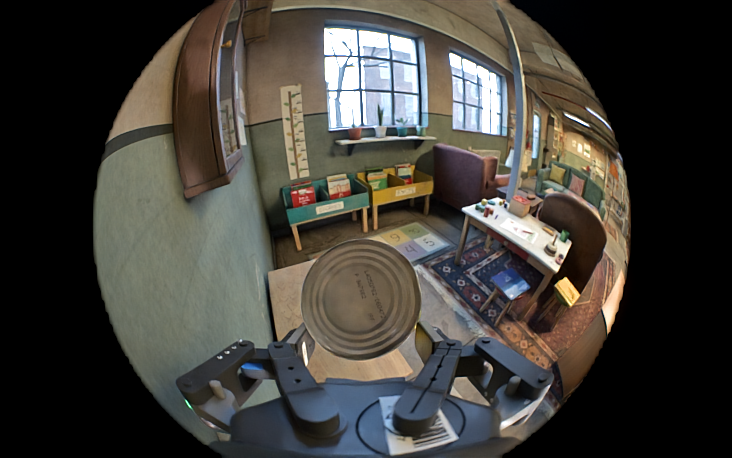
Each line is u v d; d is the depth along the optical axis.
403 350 1.065
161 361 0.094
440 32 1.667
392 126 2.154
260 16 0.617
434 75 2.028
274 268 1.632
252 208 1.246
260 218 1.553
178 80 0.182
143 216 0.153
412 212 2.606
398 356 0.651
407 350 1.062
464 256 1.782
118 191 0.085
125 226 0.104
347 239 2.140
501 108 2.932
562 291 0.819
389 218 2.491
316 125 1.856
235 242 0.670
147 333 0.095
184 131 0.252
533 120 3.409
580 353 0.348
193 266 0.299
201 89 0.229
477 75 2.387
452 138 2.608
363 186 2.046
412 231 2.205
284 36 1.214
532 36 0.873
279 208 2.095
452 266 1.681
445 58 1.935
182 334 0.179
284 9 0.961
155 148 0.179
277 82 1.475
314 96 1.698
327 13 1.193
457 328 1.147
